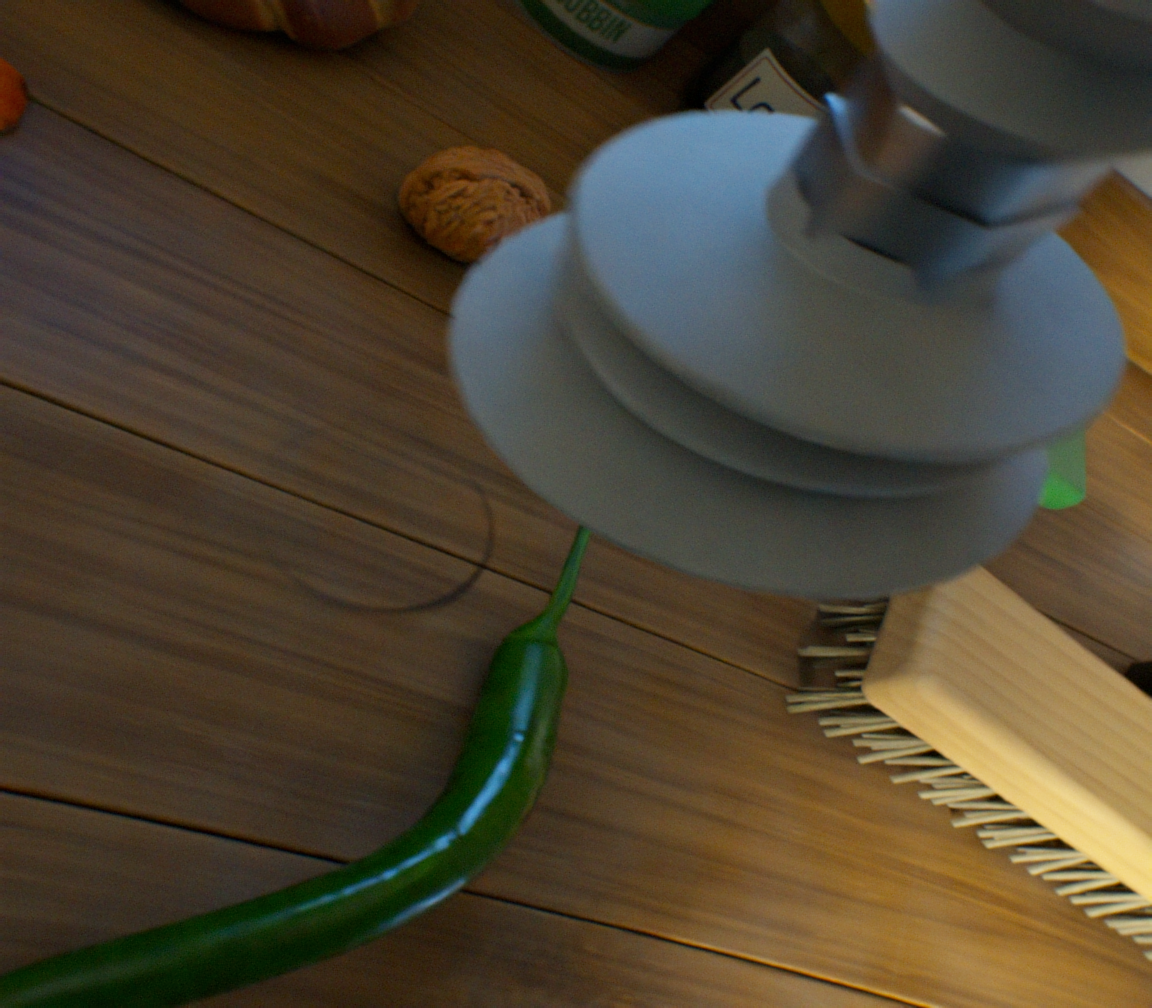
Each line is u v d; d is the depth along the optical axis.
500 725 0.205
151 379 0.217
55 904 0.167
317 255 0.260
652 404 0.054
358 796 0.202
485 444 0.264
